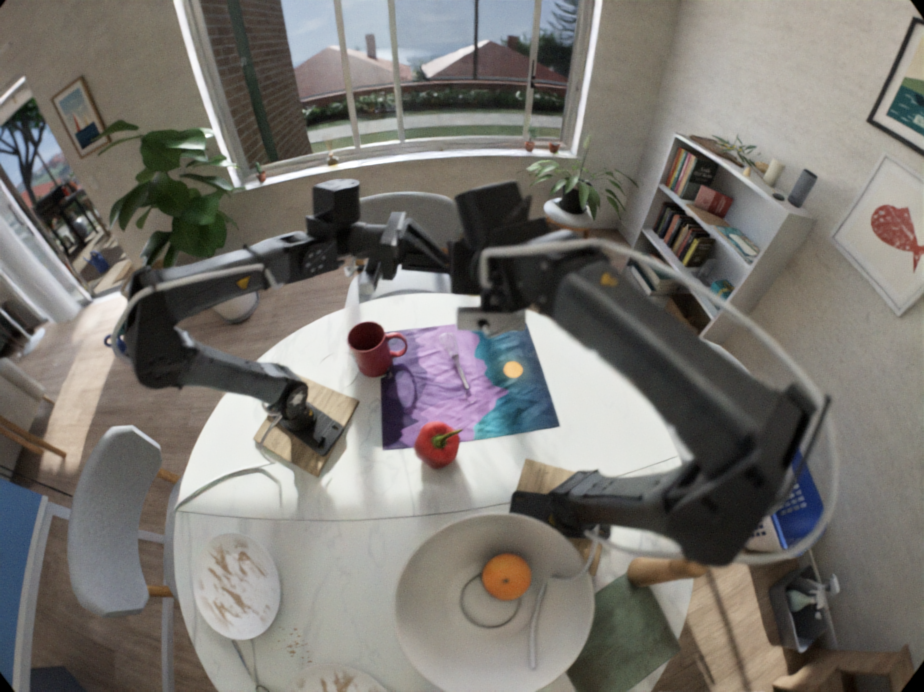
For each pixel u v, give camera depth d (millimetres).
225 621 339
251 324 1775
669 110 1479
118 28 639
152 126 1167
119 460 519
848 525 606
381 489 534
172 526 642
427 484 543
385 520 499
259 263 350
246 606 368
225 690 260
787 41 572
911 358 434
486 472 557
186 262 2018
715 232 1177
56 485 942
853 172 552
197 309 298
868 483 561
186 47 912
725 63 941
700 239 1341
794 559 820
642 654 321
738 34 780
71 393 1366
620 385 665
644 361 185
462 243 409
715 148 1087
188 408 1393
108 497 466
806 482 842
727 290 1244
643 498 235
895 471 453
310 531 476
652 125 1683
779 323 1078
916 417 401
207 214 1115
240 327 1761
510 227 289
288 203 1891
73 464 1056
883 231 486
